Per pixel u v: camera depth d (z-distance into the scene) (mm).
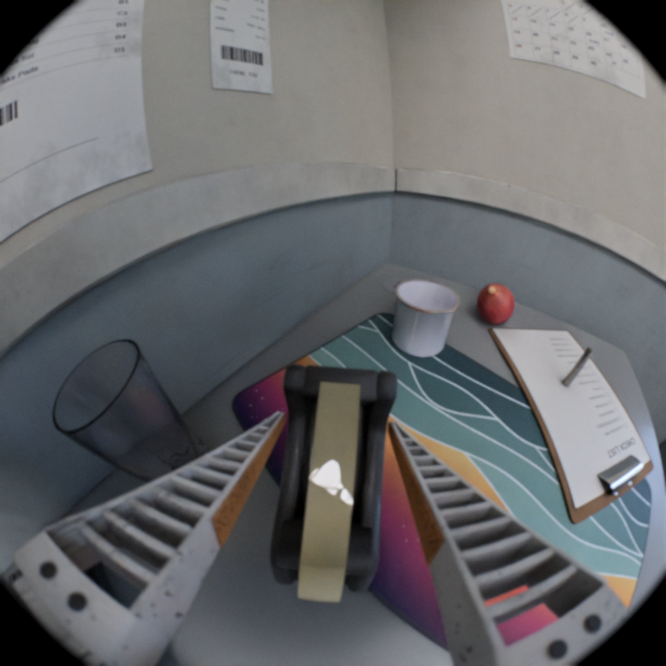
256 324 304
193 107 123
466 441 191
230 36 91
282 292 324
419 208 472
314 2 102
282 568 75
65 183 71
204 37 77
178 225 164
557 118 162
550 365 244
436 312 241
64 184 70
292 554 74
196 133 141
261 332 317
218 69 112
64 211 81
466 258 465
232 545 126
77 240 94
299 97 199
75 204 86
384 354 303
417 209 476
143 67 63
